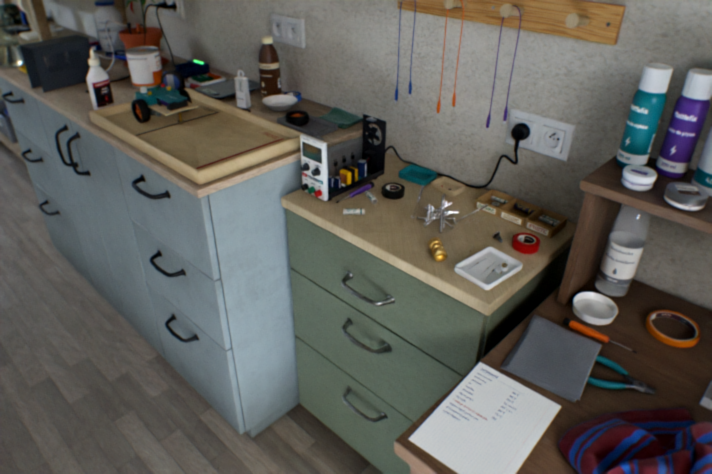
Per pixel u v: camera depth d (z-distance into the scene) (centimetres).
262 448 165.0
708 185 87.5
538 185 125.0
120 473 156.9
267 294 146.2
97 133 147.1
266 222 135.6
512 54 117.1
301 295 143.5
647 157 95.6
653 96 89.4
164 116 153.9
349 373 141.5
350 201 129.5
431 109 138.4
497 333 107.4
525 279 104.9
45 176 210.4
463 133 134.3
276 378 163.8
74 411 176.0
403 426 132.9
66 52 185.5
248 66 187.2
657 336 97.6
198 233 126.5
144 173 136.0
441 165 143.2
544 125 116.9
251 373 154.1
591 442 74.8
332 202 129.0
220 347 145.0
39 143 198.0
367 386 137.6
